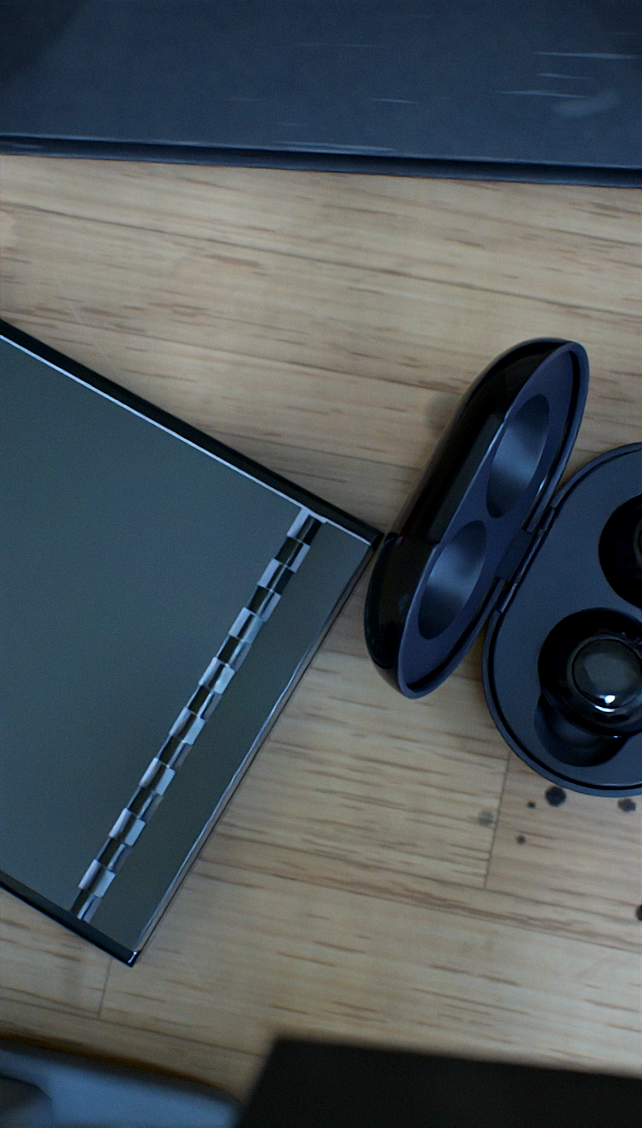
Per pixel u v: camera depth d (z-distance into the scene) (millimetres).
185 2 347
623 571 306
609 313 343
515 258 346
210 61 345
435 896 326
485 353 343
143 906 312
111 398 330
